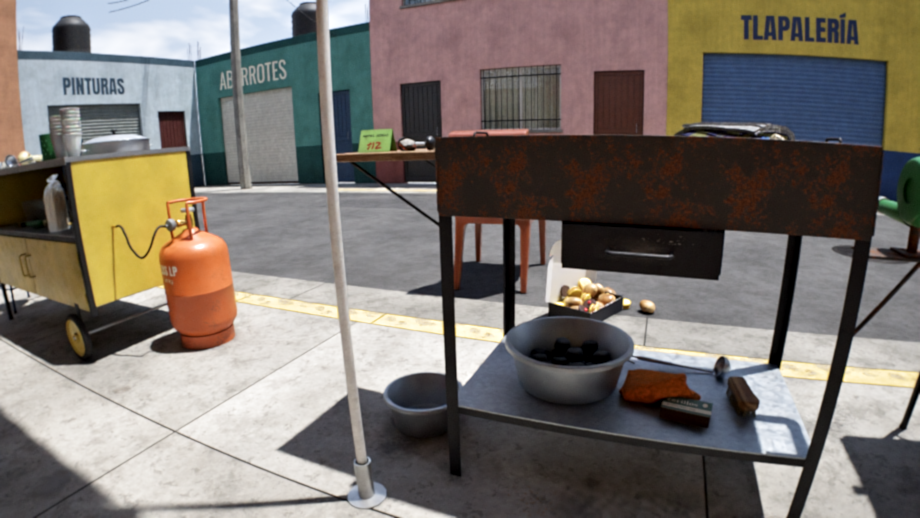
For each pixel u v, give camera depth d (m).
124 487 1.090
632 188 0.871
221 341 2.031
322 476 1.201
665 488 1.119
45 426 1.317
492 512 1.075
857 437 1.215
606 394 1.153
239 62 9.732
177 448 1.283
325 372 1.789
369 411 1.521
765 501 1.028
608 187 0.888
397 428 1.417
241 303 2.596
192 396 1.586
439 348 1.995
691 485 1.119
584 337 1.366
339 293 0.980
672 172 0.837
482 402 1.163
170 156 2.057
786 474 1.112
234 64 9.679
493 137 0.948
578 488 1.144
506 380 1.269
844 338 0.782
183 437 1.340
